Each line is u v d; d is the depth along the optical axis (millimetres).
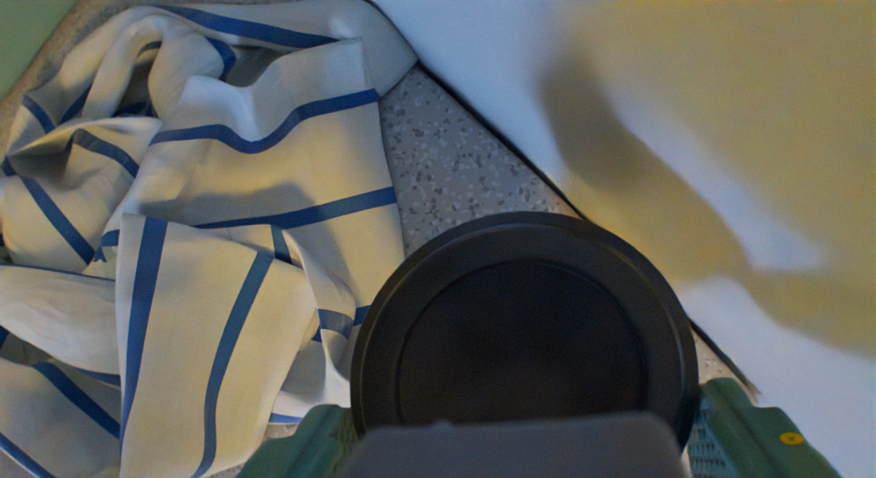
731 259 157
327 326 232
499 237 143
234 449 247
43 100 328
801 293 131
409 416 141
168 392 214
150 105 304
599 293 137
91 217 250
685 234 175
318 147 285
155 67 275
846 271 104
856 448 164
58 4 339
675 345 129
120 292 221
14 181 245
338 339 242
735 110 102
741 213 131
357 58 267
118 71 274
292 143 276
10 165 291
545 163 253
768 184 110
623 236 238
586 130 180
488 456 53
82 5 356
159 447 209
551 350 137
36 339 223
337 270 272
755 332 182
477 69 225
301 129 279
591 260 137
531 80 186
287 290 257
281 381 252
